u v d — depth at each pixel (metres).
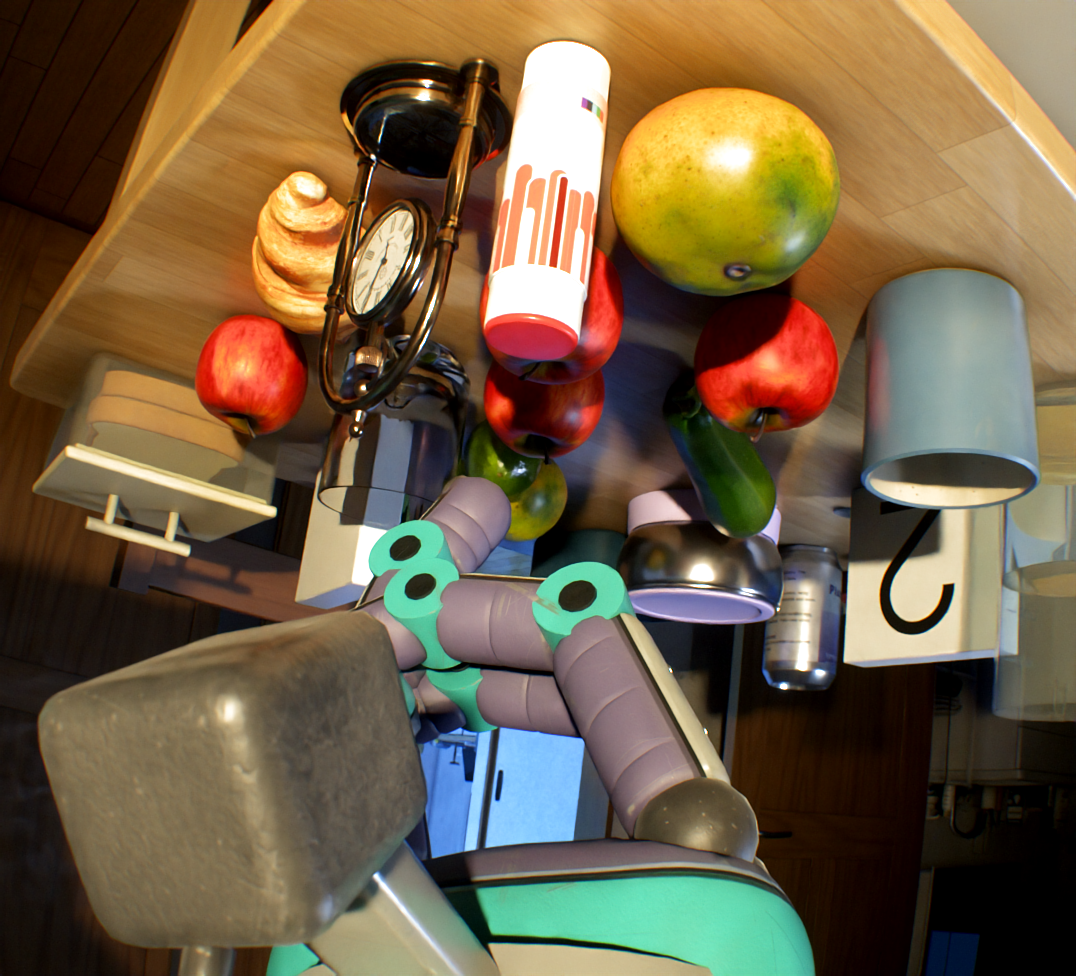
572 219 0.304
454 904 0.112
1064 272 0.407
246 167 0.418
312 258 0.434
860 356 0.520
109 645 1.812
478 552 0.195
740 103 0.312
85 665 1.774
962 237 0.399
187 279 0.528
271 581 1.104
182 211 0.459
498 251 0.305
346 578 0.623
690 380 0.538
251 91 0.366
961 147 0.343
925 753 2.909
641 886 0.110
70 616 1.772
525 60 0.336
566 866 0.115
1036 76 0.604
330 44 0.337
